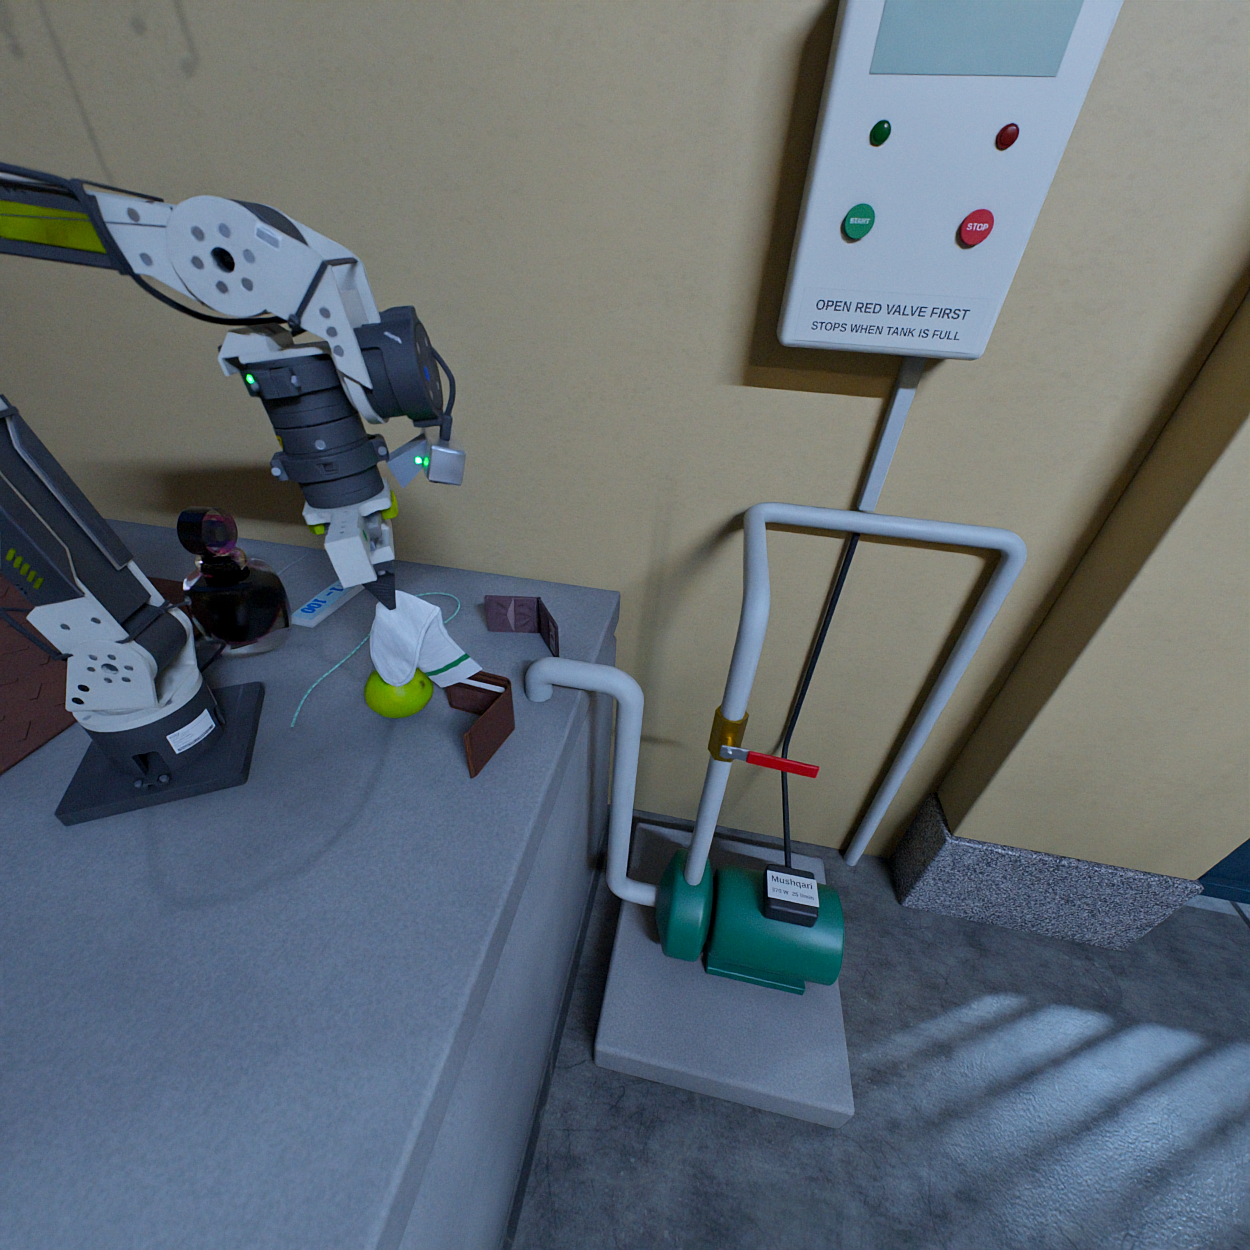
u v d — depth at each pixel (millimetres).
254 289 299
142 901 415
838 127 448
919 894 977
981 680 810
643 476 731
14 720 552
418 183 591
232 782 501
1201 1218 687
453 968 387
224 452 842
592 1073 783
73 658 425
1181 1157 735
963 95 424
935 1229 670
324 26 531
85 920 402
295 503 872
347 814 487
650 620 866
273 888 429
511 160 563
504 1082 532
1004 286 486
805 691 867
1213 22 424
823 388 628
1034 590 715
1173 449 570
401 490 819
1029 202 452
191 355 760
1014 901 936
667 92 510
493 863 455
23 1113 313
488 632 726
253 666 647
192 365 768
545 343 659
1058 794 792
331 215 625
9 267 737
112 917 405
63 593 394
